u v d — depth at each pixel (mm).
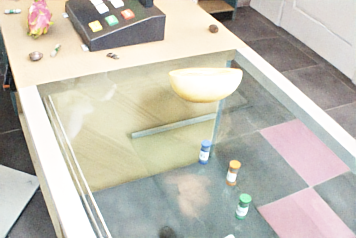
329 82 3010
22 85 970
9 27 1201
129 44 1166
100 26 1127
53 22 1249
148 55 1139
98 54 1117
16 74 1004
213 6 3581
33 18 1135
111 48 1146
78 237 656
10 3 1343
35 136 834
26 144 2152
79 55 1104
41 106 914
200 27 1314
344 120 2644
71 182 749
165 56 1144
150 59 1123
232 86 929
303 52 3345
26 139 2013
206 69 1002
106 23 1150
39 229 1741
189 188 769
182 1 1473
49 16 1167
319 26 3250
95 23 1143
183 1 1474
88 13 1208
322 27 3223
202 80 898
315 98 2812
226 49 1215
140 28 1150
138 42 1177
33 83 981
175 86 934
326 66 3203
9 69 1643
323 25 3222
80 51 1121
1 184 1896
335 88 2952
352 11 2905
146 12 1167
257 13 3880
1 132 2201
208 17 1384
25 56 1075
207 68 1019
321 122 980
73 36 1186
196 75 915
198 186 775
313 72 3098
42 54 1063
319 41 3293
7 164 2020
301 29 3450
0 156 2057
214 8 3547
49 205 1710
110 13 1189
